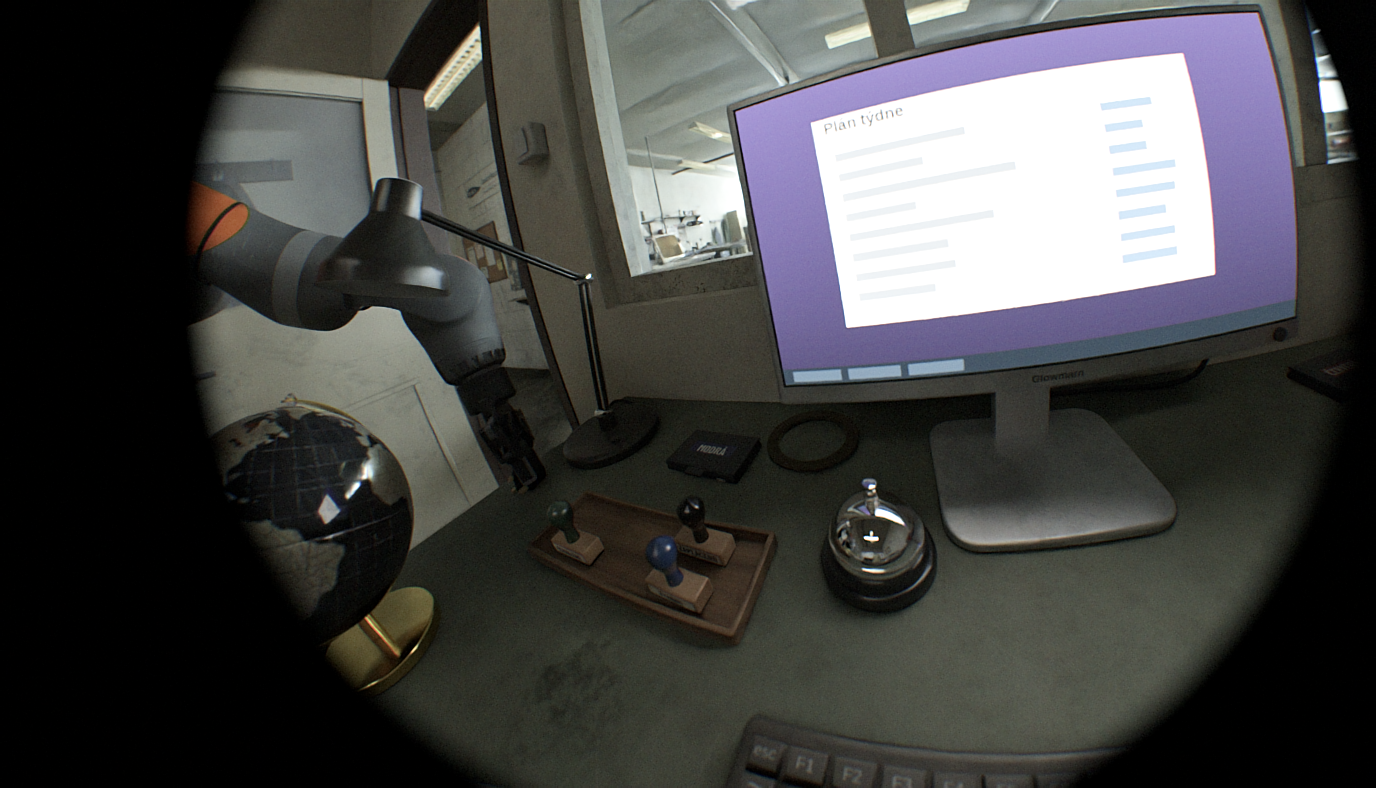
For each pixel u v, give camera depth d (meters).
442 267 0.294
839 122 0.260
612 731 0.129
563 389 0.769
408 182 0.273
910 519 0.222
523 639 0.190
